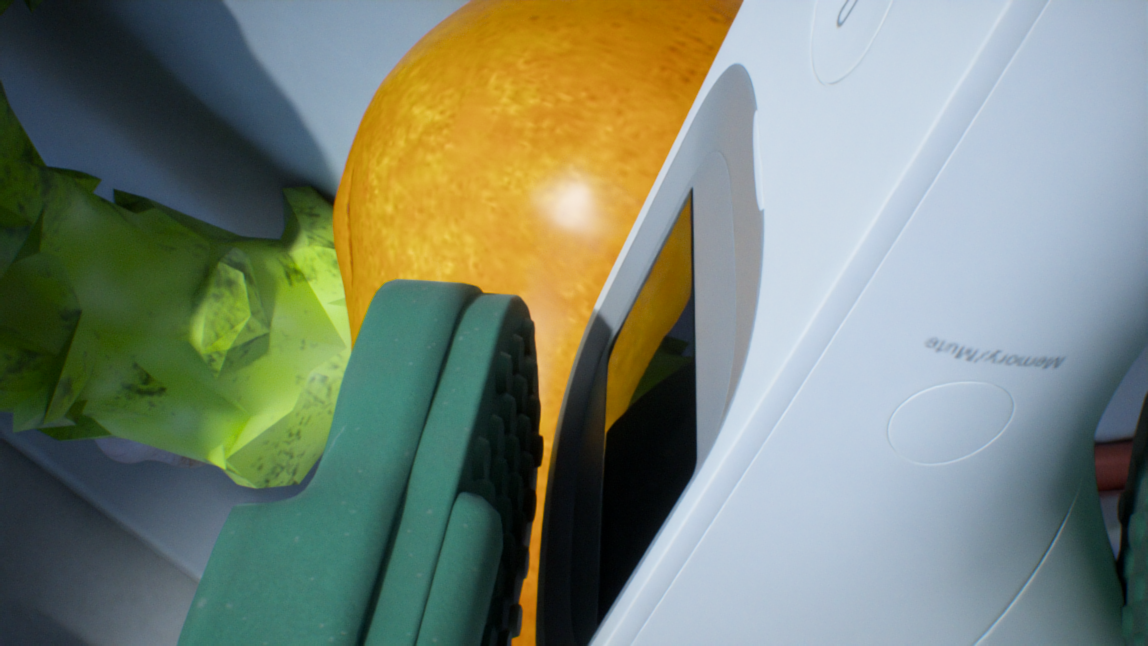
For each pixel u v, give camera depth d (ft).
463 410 0.340
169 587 1.622
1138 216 0.240
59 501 1.569
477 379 0.347
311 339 1.004
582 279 0.508
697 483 0.293
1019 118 0.225
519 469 0.399
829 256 0.256
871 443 0.276
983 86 0.222
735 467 0.283
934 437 0.275
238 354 0.969
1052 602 0.345
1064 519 0.332
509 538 0.383
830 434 0.275
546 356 0.515
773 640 0.322
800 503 0.289
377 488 0.321
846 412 0.271
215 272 0.963
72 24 1.056
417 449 0.332
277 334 0.986
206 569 0.308
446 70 0.544
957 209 0.238
